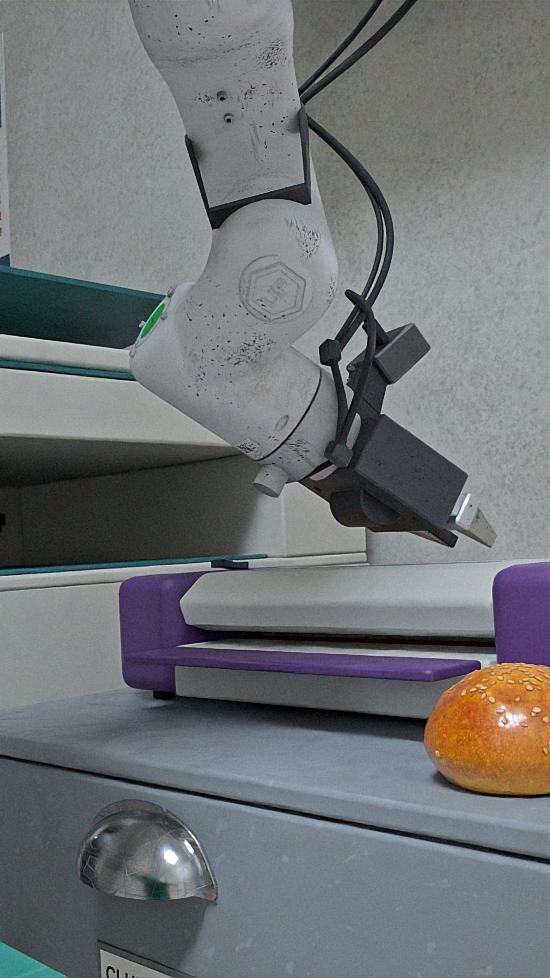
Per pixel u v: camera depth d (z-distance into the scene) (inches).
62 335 45.31
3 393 32.74
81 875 20.14
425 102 46.04
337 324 49.57
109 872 19.41
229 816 18.66
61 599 33.60
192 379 24.22
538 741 15.60
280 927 17.75
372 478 25.37
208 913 19.03
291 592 25.16
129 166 60.88
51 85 66.59
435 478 26.17
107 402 35.71
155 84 59.24
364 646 24.69
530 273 42.33
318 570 25.52
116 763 20.98
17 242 69.30
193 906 19.32
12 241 69.73
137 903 20.49
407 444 25.87
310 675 24.05
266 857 18.00
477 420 44.06
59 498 52.72
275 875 17.84
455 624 21.77
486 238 43.80
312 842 17.25
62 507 52.53
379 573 23.92
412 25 46.56
